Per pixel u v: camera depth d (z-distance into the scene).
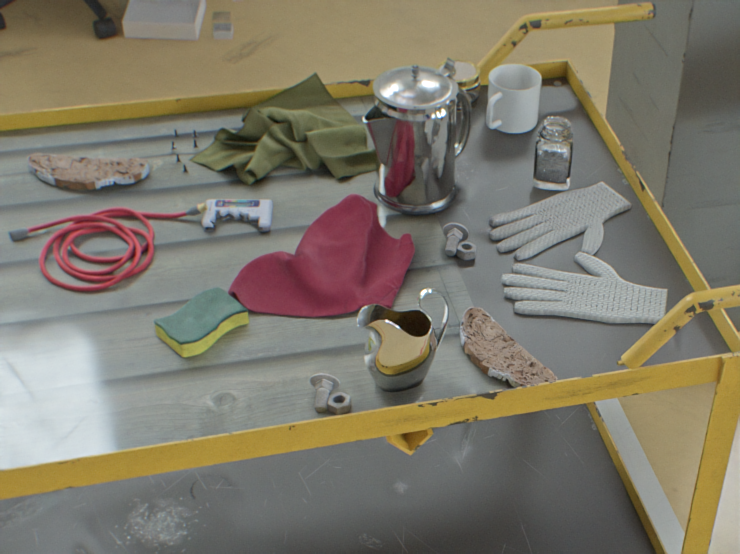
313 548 2.242
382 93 1.925
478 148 2.165
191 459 1.632
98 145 2.105
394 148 1.952
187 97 2.172
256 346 1.783
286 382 1.735
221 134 2.107
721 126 2.562
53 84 3.648
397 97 1.913
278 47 3.862
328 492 2.336
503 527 2.299
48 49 3.780
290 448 1.667
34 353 1.749
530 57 3.901
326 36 3.924
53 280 1.849
